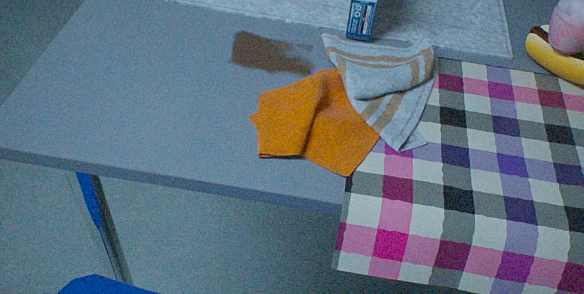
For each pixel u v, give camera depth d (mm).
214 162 624
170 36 773
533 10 928
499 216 610
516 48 846
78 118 648
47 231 1361
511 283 615
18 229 1356
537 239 601
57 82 685
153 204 1449
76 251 1333
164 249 1362
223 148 640
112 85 692
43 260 1307
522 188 645
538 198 636
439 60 802
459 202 617
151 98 684
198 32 786
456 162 663
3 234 1341
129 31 770
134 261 1331
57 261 1309
